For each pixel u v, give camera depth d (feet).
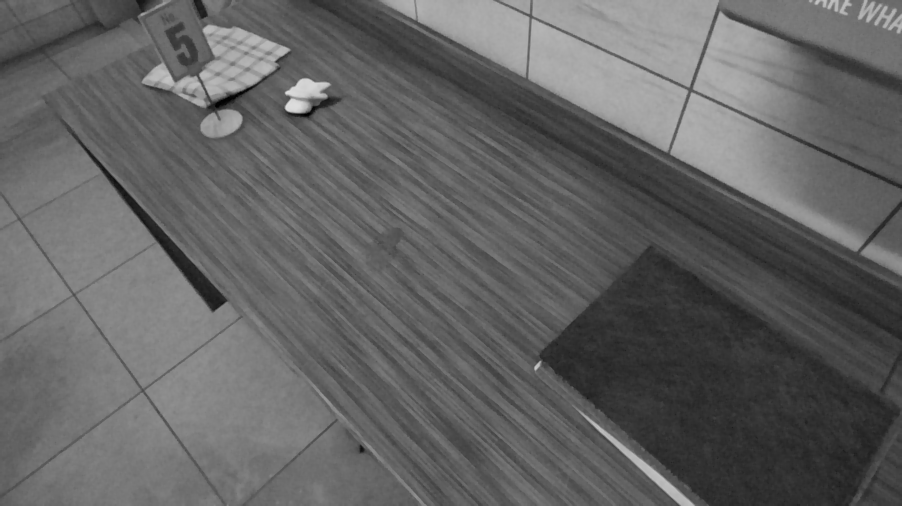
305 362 1.737
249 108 2.502
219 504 3.839
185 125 2.446
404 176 2.212
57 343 4.646
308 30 2.869
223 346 4.577
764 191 1.793
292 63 2.699
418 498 1.488
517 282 1.891
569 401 1.621
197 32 2.145
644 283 1.819
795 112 1.566
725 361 1.645
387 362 1.728
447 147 2.305
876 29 0.980
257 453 4.041
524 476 1.511
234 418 4.205
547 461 1.532
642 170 2.044
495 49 2.290
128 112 2.514
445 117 2.420
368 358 1.739
